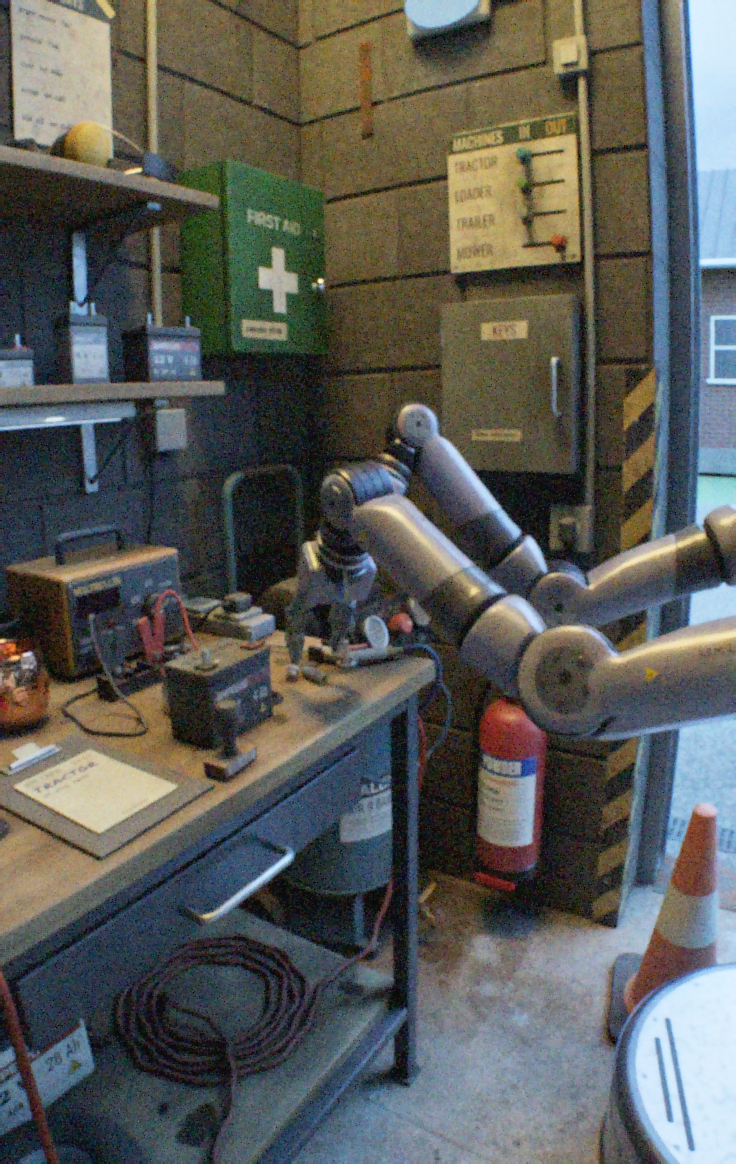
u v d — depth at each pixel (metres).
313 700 0.942
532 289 1.444
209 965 1.252
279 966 1.251
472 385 1.482
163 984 1.191
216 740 0.811
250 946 1.292
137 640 1.101
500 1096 1.160
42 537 1.219
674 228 1.435
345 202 1.649
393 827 1.111
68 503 1.253
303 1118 0.952
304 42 1.624
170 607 1.154
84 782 0.720
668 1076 0.894
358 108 1.586
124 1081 0.989
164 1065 1.016
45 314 1.171
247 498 1.656
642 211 1.288
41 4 1.061
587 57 1.256
